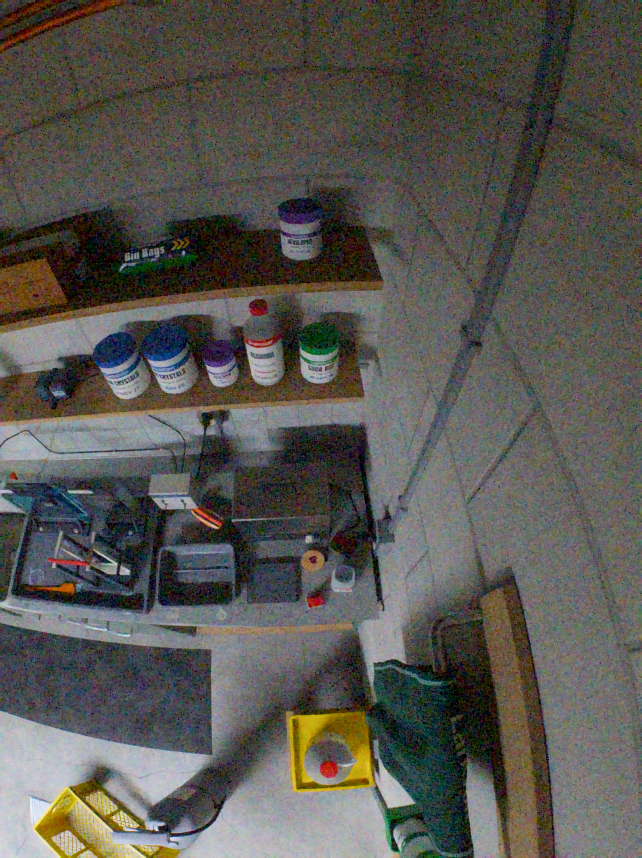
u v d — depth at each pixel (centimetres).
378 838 110.7
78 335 86.4
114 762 128.7
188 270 61.1
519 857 17.9
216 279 58.8
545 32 14.5
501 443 35.6
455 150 36.5
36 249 52.2
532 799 19.8
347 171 60.9
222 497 124.6
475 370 40.7
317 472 107.3
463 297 41.8
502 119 25.6
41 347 87.6
